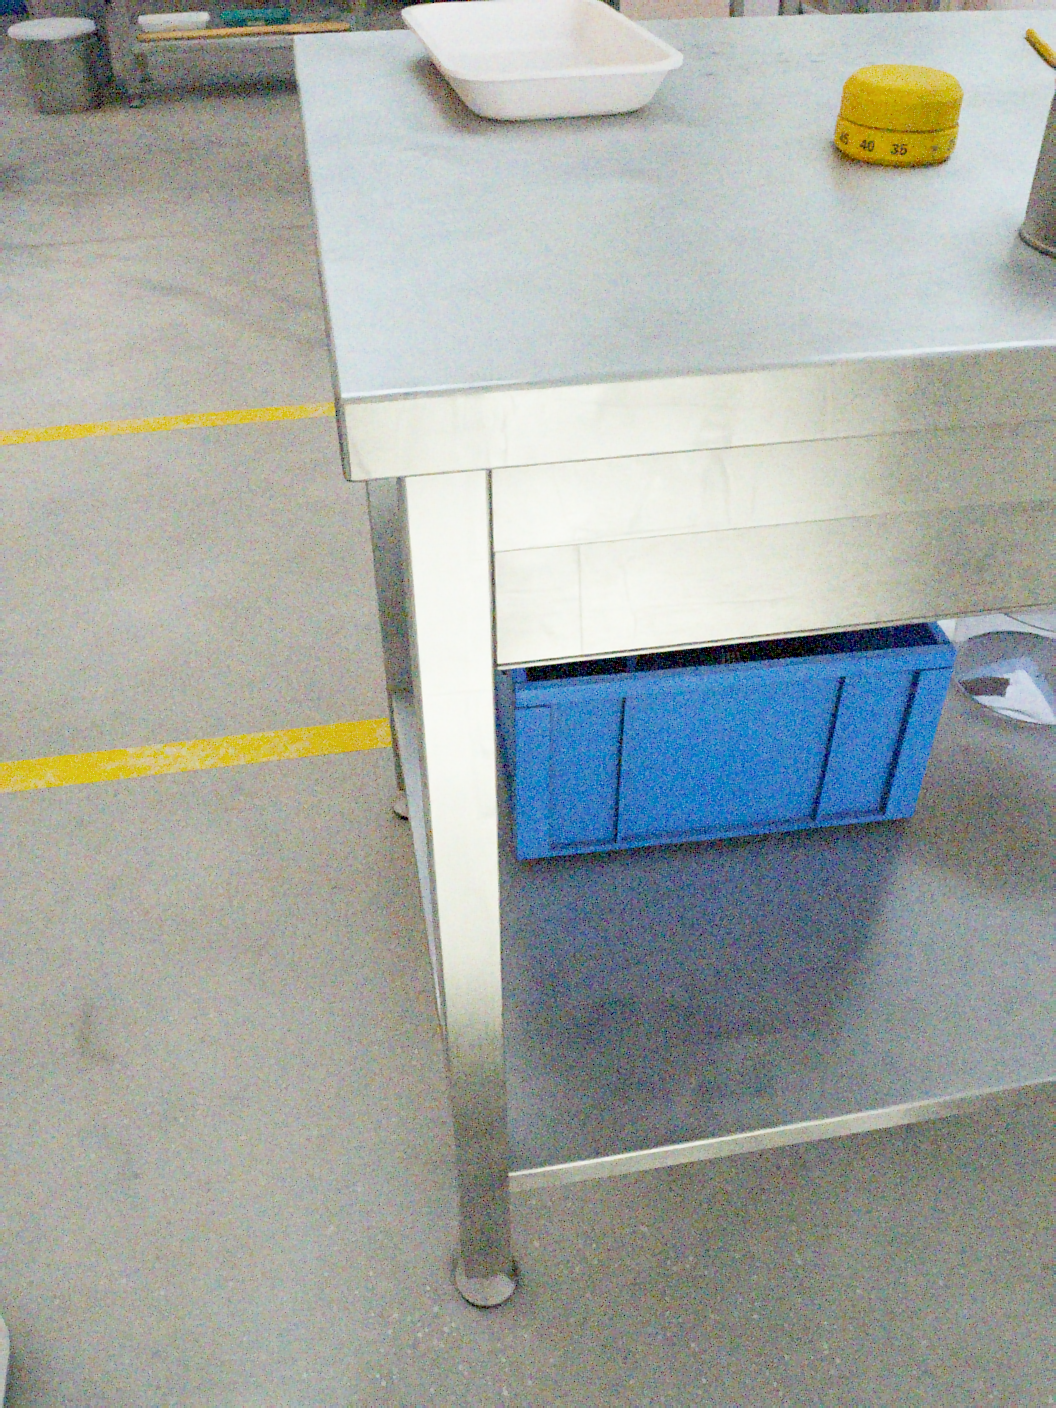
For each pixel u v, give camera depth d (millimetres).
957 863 1181
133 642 1798
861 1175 1144
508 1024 1040
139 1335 1031
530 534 573
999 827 1218
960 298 561
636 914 1134
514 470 550
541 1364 1013
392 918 1390
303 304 2804
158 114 4150
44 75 4080
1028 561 671
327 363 2552
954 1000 1056
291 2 5757
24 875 1441
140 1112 1198
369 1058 1246
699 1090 989
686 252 607
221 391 2451
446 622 590
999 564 668
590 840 1182
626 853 1193
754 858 1187
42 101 4151
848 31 1030
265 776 1574
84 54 4096
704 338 525
